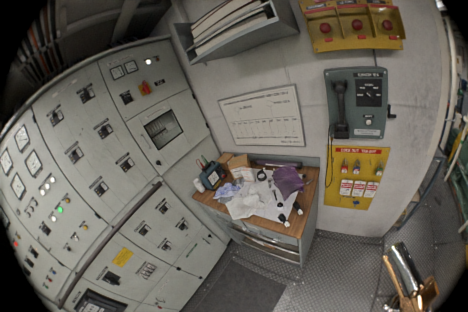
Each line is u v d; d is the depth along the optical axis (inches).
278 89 25.43
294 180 26.13
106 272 16.07
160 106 29.83
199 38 15.76
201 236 41.52
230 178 39.32
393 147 18.39
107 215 19.94
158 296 25.53
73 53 13.62
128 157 24.63
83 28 9.90
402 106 13.78
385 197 24.64
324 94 21.63
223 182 38.86
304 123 27.34
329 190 33.59
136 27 25.78
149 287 24.27
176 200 34.77
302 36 17.18
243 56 24.58
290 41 18.71
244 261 47.63
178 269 33.02
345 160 25.29
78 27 7.68
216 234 48.34
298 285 33.53
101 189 19.34
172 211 33.66
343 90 15.39
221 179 39.00
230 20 11.49
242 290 37.42
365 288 21.76
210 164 37.56
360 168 25.02
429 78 7.48
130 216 22.46
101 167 19.69
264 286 36.84
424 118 11.38
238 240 50.27
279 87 25.08
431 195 26.73
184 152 36.48
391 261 18.00
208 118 41.60
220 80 30.97
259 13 10.76
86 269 11.08
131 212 22.74
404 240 24.98
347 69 14.74
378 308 13.01
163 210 31.30
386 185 23.09
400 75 11.44
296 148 32.20
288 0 13.62
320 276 33.18
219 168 37.60
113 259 18.73
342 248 37.69
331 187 32.64
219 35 14.36
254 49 22.63
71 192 13.73
